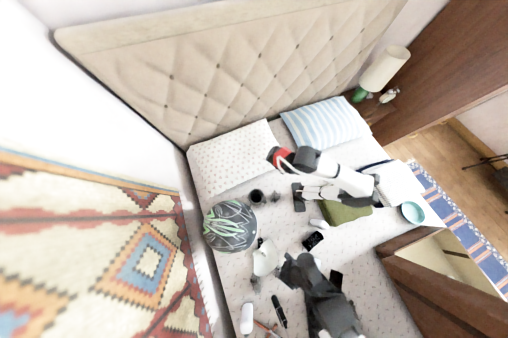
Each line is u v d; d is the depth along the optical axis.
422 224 0.737
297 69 0.669
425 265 0.660
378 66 0.842
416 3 0.700
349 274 0.651
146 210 0.420
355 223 0.731
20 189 0.202
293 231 0.708
